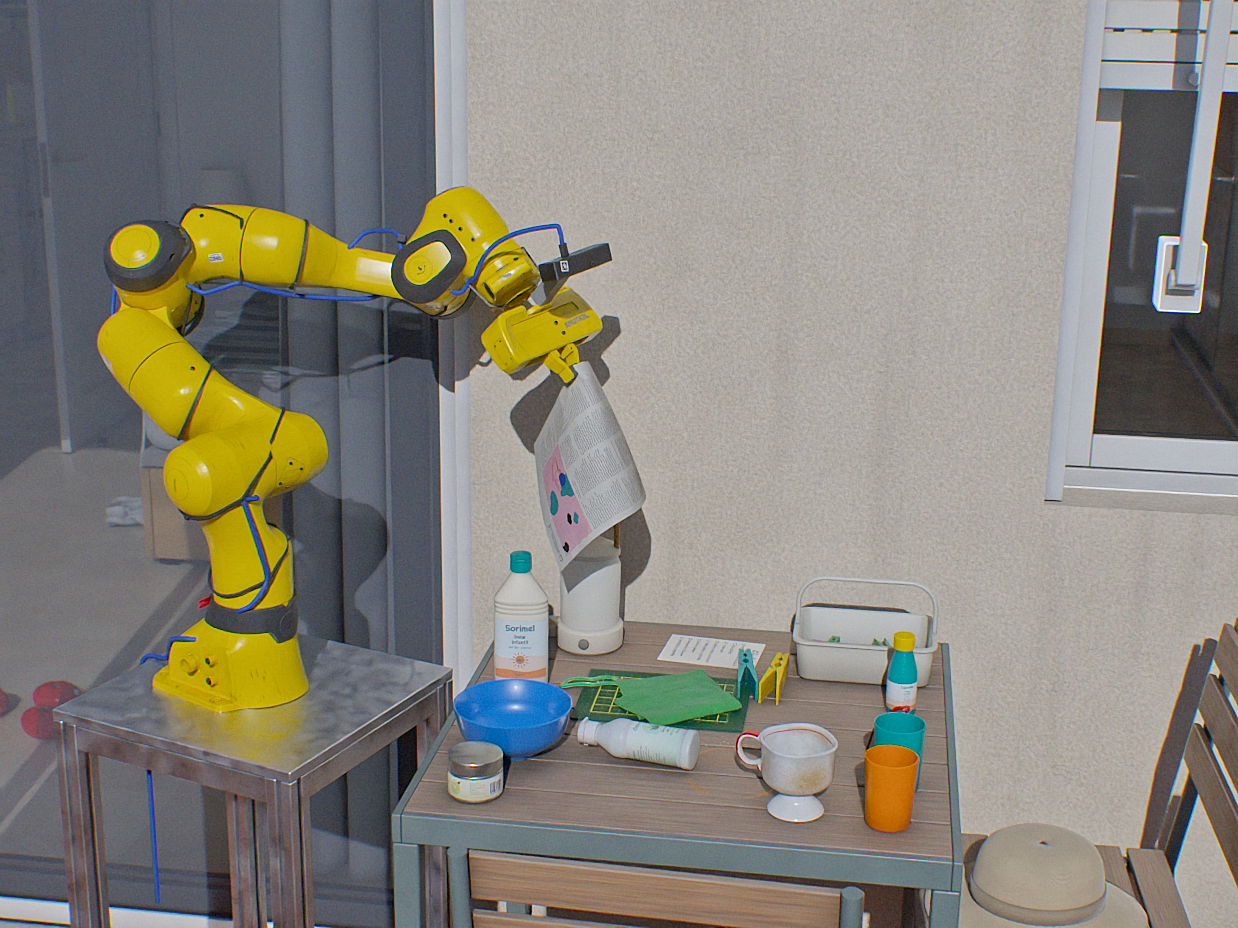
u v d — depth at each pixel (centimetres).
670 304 274.7
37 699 319.7
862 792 229.7
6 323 300.1
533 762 236.6
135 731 240.2
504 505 288.0
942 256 266.4
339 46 278.5
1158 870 266.4
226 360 296.0
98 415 302.3
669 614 289.1
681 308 274.6
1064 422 272.0
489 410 283.9
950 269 266.8
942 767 236.9
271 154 285.0
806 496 280.1
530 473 285.8
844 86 261.6
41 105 288.4
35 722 321.1
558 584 290.5
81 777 248.0
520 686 246.3
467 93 270.2
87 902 253.2
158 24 281.8
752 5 260.4
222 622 246.4
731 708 251.1
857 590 283.2
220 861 323.5
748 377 276.1
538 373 281.0
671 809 224.5
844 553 281.8
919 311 269.3
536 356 246.9
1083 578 277.1
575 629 271.2
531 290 253.0
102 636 314.1
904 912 278.2
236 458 236.5
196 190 288.5
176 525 305.9
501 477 286.8
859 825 221.2
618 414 280.9
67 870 253.4
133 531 307.4
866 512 279.3
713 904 189.6
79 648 315.5
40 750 322.6
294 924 235.4
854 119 262.8
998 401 271.3
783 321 272.8
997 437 272.9
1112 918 249.2
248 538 241.3
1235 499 278.7
